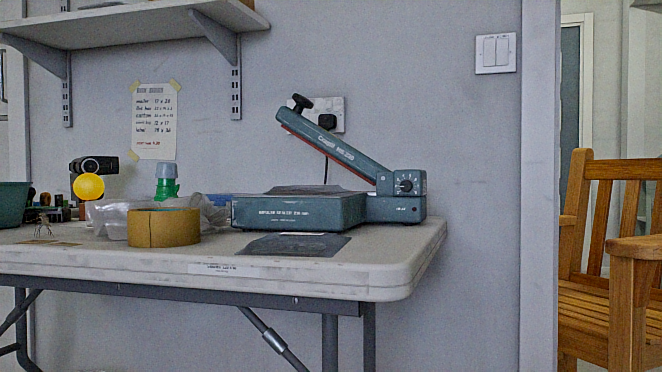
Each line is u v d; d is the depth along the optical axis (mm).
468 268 1102
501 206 1076
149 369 1378
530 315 1049
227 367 1301
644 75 3663
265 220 786
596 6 3922
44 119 1465
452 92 1100
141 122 1356
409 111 1131
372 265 517
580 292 1761
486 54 1062
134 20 1143
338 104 1166
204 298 621
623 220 1741
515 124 1062
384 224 918
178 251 608
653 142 3659
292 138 1222
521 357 1057
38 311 1497
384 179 901
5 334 1624
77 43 1339
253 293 599
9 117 1483
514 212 1068
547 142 1027
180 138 1322
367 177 926
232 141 1274
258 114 1249
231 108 1258
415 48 1122
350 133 1176
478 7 1077
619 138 3903
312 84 1201
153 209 711
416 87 1124
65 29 1210
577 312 1498
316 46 1195
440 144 1112
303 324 1230
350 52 1169
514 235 1070
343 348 1199
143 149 1359
